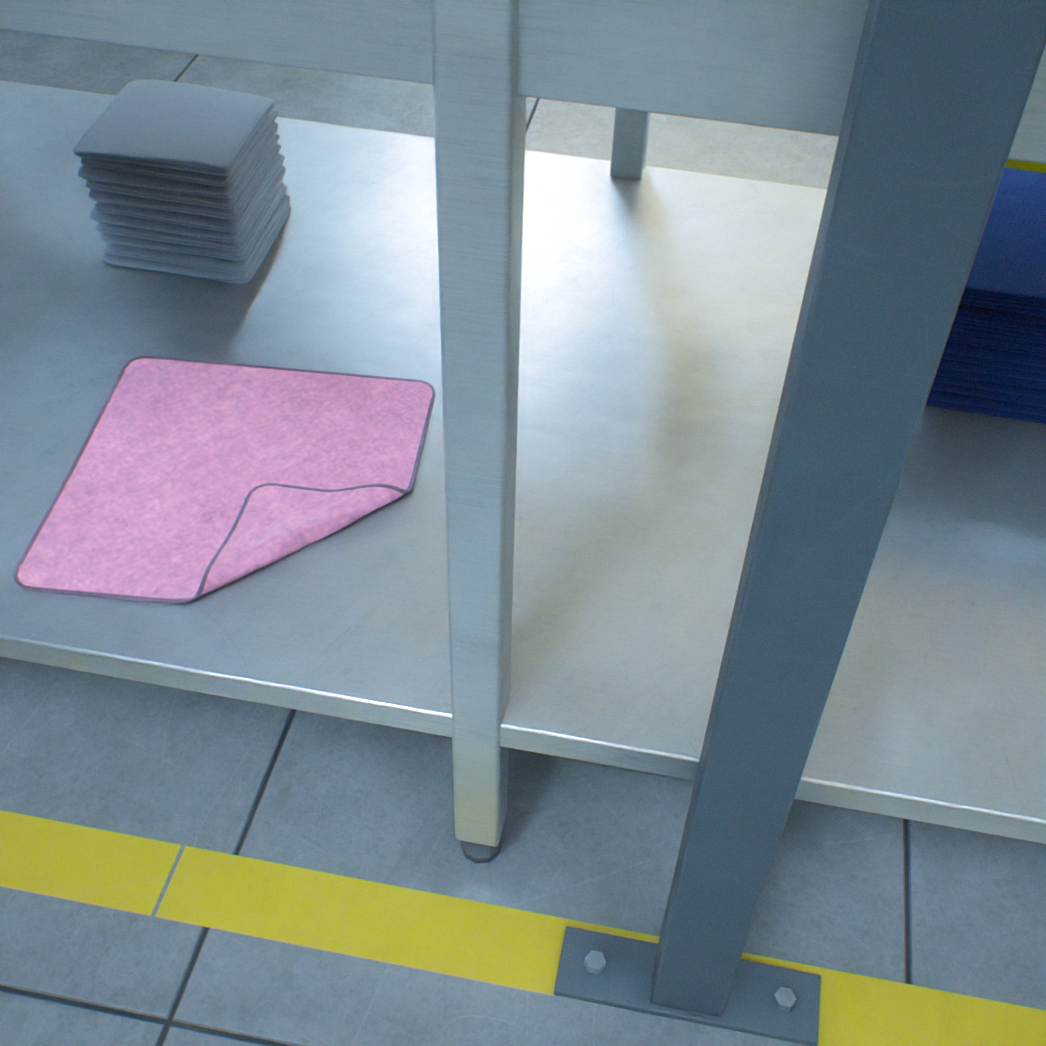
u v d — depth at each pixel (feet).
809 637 2.251
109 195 4.312
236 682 3.293
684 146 6.665
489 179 2.084
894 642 3.453
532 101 6.935
